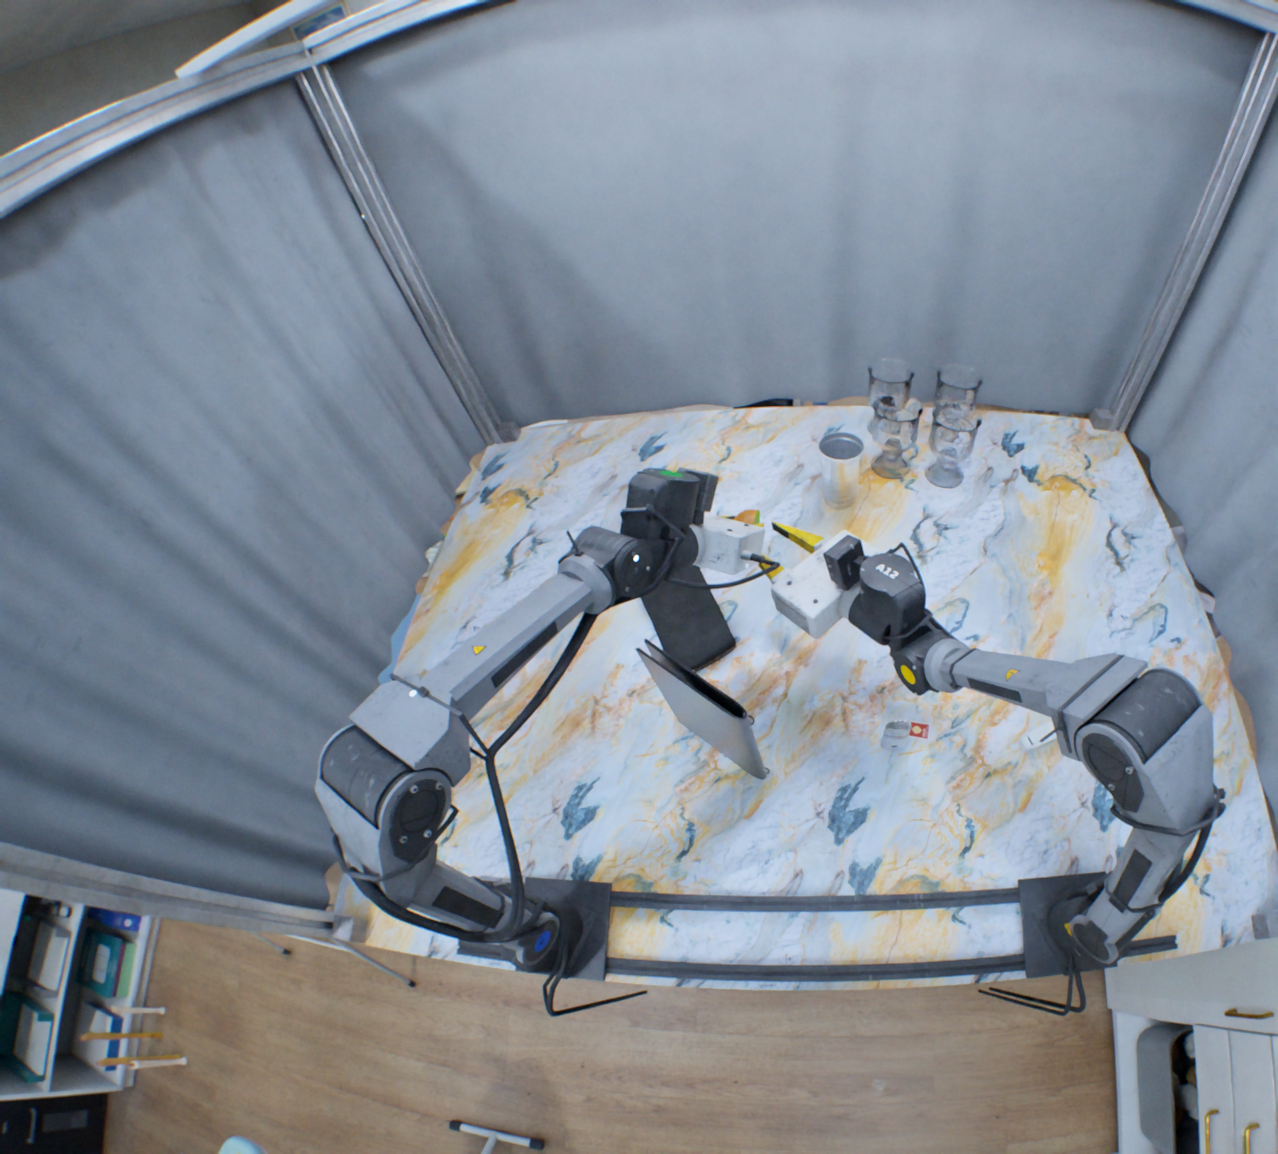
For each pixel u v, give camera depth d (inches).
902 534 36.73
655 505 18.79
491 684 14.21
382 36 14.49
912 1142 46.67
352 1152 43.23
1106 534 36.86
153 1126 39.71
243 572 21.22
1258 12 13.21
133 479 14.25
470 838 27.95
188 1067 44.61
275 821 22.77
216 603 19.43
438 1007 52.13
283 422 22.15
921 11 17.69
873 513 37.62
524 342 36.48
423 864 12.78
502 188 25.35
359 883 11.84
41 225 7.19
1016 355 38.72
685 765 29.82
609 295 33.59
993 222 29.17
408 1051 49.53
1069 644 32.78
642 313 35.32
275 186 17.00
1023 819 28.12
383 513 31.39
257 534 21.57
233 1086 44.59
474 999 52.82
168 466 15.64
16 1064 28.56
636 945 25.63
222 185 13.93
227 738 19.77
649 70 20.36
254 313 18.49
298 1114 44.37
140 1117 39.84
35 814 10.32
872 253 32.12
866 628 24.60
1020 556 35.86
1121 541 36.58
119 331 11.87
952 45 19.17
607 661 32.78
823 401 43.42
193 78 9.22
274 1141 42.27
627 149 24.48
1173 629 33.24
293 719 24.95
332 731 28.00
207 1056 45.79
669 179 26.61
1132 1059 45.92
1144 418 39.33
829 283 33.80
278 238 18.13
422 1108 46.68
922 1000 53.31
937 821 28.23
